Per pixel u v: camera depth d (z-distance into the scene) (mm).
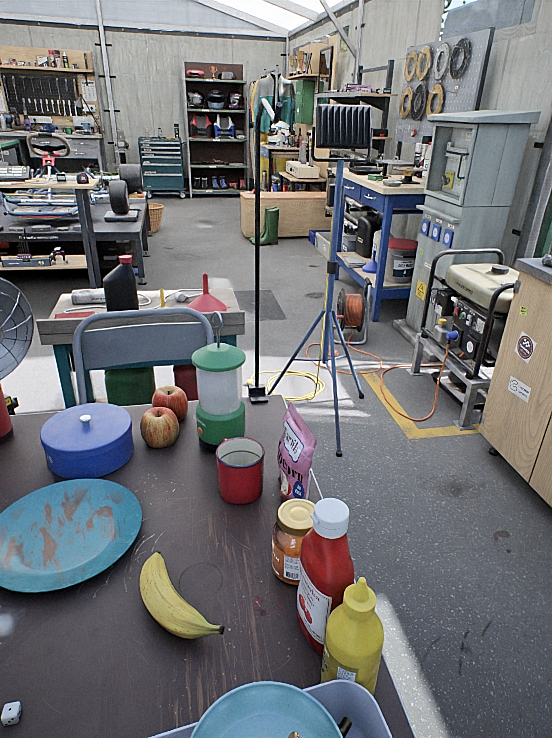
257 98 6943
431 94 3353
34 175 4675
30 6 6833
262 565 742
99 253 4351
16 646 627
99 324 1709
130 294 1755
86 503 841
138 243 3942
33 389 2575
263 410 1119
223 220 6466
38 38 7005
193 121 7647
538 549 1722
